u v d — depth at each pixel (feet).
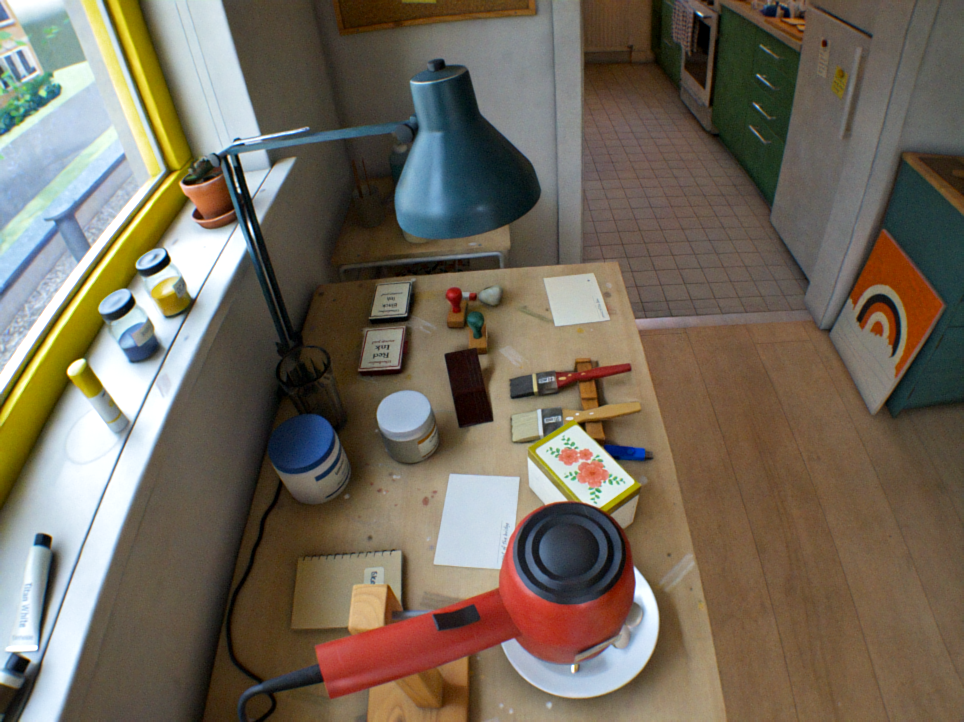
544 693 2.062
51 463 1.857
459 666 2.116
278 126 3.510
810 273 7.159
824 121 6.175
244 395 2.936
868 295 5.815
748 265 7.776
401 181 1.753
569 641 1.144
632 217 8.839
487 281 3.896
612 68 14.197
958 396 5.426
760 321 6.947
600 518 1.197
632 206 9.074
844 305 6.305
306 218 4.025
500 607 1.220
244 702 1.104
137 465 1.826
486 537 2.574
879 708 3.666
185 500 2.280
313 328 3.720
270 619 2.357
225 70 2.924
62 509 1.707
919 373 5.138
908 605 4.211
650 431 2.906
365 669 1.103
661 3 13.166
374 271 5.572
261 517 2.739
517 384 3.182
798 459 5.484
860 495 5.083
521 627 1.187
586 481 2.373
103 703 1.545
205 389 2.537
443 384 3.267
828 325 6.695
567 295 3.716
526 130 5.067
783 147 7.621
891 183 5.253
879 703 3.693
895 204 5.242
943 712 3.539
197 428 2.440
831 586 4.495
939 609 4.117
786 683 3.980
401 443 2.778
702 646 2.115
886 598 4.305
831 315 6.574
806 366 6.352
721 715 1.905
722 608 4.534
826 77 5.896
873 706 3.688
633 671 1.980
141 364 2.200
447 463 2.885
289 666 2.201
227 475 2.677
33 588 1.437
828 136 6.152
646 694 2.011
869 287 5.791
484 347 3.359
